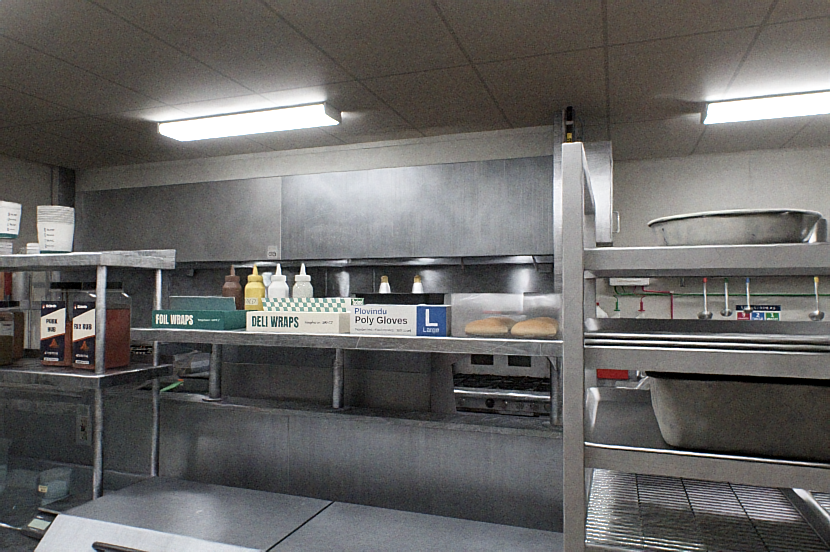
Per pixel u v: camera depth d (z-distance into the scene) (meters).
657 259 0.686
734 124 3.651
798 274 0.970
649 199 4.551
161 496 1.513
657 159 4.535
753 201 4.304
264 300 1.526
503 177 3.768
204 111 3.413
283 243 4.321
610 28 2.329
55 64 2.711
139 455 1.876
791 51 2.547
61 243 1.683
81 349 1.667
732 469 0.654
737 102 3.159
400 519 1.363
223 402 1.787
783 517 0.849
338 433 1.635
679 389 0.754
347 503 1.466
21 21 2.280
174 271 6.125
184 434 1.817
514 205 3.739
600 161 3.326
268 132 3.859
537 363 4.579
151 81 2.928
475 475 1.498
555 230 3.372
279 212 4.339
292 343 1.406
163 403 1.840
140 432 1.877
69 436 1.982
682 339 0.681
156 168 4.756
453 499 1.516
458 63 2.689
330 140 4.059
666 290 4.492
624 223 4.609
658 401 0.801
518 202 3.730
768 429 0.722
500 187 3.773
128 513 1.396
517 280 4.888
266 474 1.711
